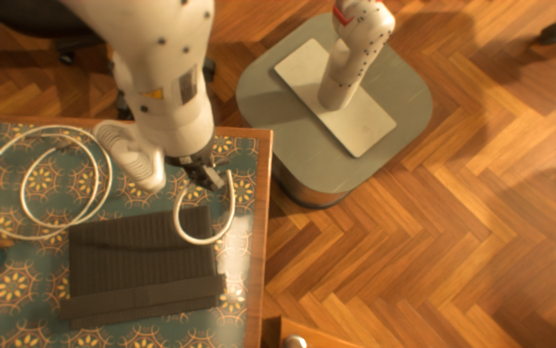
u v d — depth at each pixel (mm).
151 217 565
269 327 1063
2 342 542
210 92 1245
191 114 285
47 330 543
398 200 1145
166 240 555
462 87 1233
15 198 591
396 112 897
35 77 1269
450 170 1165
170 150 324
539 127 1194
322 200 996
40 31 790
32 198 591
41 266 565
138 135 322
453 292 1077
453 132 1196
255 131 615
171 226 560
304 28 958
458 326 1055
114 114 1231
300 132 889
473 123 1202
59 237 575
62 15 777
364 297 1078
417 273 1092
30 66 1278
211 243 555
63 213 584
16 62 1282
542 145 1179
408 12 1306
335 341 982
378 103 904
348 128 879
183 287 535
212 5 195
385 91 911
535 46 1260
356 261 1103
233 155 602
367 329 1057
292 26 1301
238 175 594
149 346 535
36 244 573
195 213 565
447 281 1085
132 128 324
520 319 1060
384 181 1160
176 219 508
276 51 943
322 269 1099
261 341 1054
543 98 1217
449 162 1172
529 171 1160
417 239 1116
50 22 779
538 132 1190
